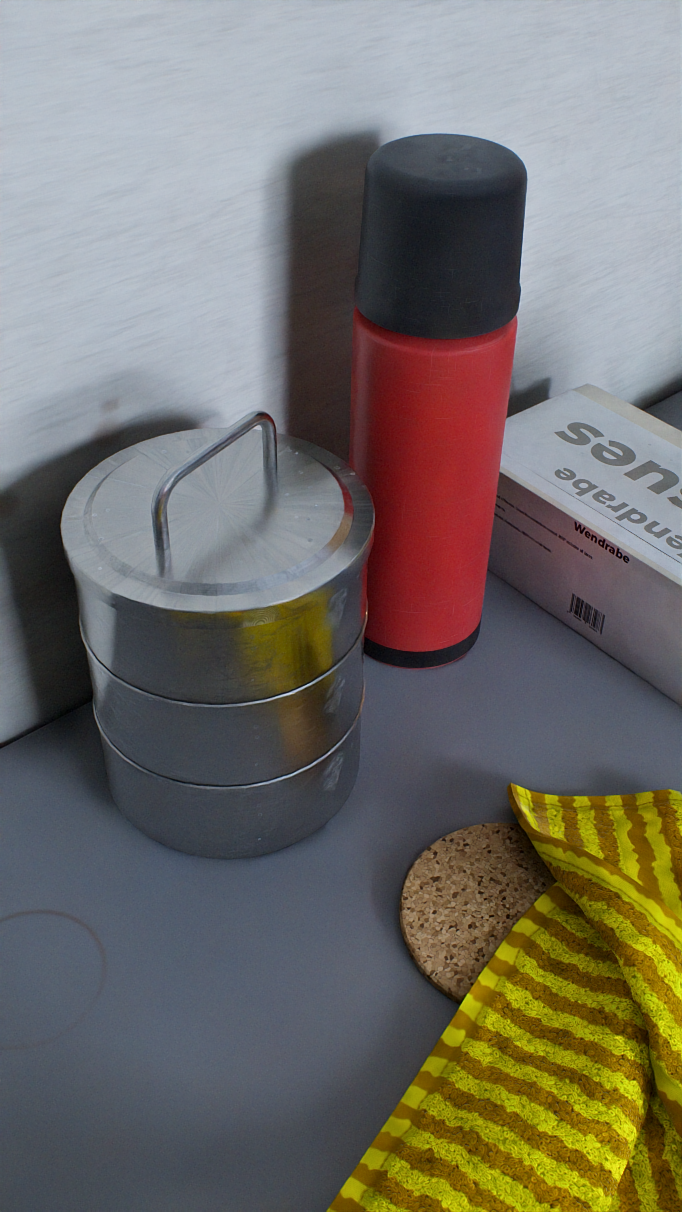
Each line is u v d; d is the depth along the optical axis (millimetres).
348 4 510
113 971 496
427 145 505
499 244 493
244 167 517
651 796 560
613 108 665
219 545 460
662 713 618
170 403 558
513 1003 477
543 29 596
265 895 526
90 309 501
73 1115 449
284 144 525
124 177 480
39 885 529
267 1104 453
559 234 691
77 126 455
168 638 449
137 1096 455
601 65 640
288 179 537
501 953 495
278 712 480
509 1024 470
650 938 470
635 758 593
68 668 602
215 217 520
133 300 514
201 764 492
